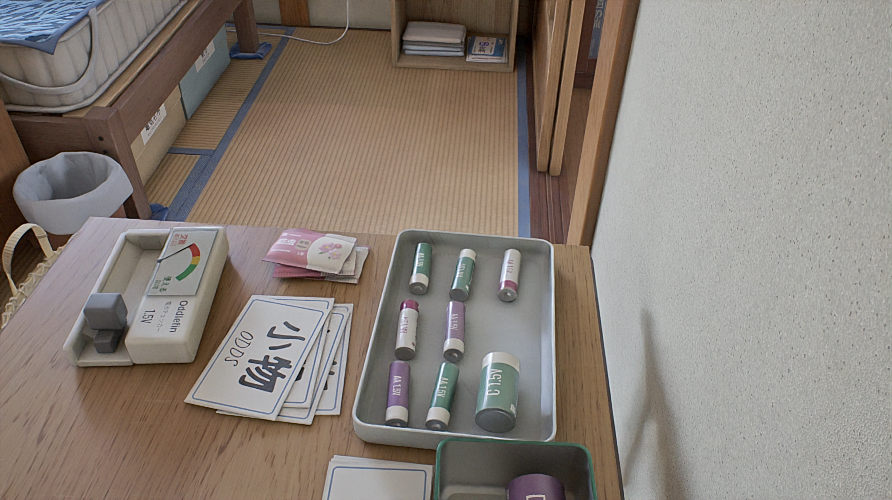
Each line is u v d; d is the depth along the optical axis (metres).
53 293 0.609
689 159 0.528
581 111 2.392
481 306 0.600
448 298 0.607
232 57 2.642
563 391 0.537
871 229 0.280
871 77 0.287
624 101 0.791
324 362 0.552
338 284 0.623
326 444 0.498
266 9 2.859
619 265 0.763
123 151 1.736
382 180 2.064
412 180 2.067
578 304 0.609
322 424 0.511
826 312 0.311
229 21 2.900
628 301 0.708
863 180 0.287
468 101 2.433
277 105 2.388
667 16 0.622
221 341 0.570
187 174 2.070
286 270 0.623
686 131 0.541
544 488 0.430
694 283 0.498
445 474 0.461
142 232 0.632
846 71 0.307
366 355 0.561
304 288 0.618
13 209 1.660
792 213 0.350
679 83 0.569
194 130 2.256
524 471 0.458
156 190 2.007
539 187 2.055
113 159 1.726
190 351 0.542
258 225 1.895
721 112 0.463
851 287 0.292
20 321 0.584
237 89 2.468
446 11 2.786
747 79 0.421
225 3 2.374
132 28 1.897
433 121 2.326
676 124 0.570
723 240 0.445
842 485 0.290
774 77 0.382
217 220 1.908
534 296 0.611
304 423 0.508
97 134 1.683
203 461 0.487
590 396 0.534
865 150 0.287
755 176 0.399
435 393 0.511
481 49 2.670
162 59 1.944
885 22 0.280
